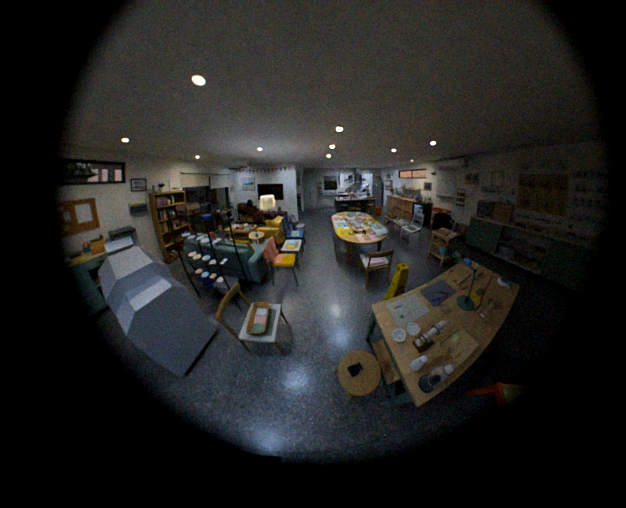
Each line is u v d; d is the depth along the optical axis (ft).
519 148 2.770
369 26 0.843
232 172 13.704
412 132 4.743
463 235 7.023
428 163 12.610
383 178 24.669
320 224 14.885
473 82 1.168
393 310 2.023
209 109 2.069
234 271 4.237
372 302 4.036
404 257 7.182
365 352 1.334
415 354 0.795
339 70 1.782
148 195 2.792
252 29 0.692
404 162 15.223
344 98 2.759
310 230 12.980
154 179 3.304
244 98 2.178
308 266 6.945
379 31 0.898
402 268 3.151
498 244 3.833
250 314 2.037
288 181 15.262
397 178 19.582
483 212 5.642
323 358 1.658
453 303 1.571
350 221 9.089
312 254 8.396
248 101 2.341
